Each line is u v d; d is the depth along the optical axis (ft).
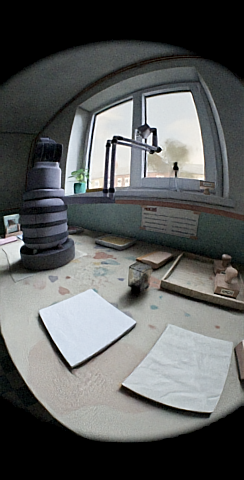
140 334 0.512
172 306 0.701
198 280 0.944
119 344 0.452
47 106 2.219
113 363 0.350
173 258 1.422
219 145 1.367
